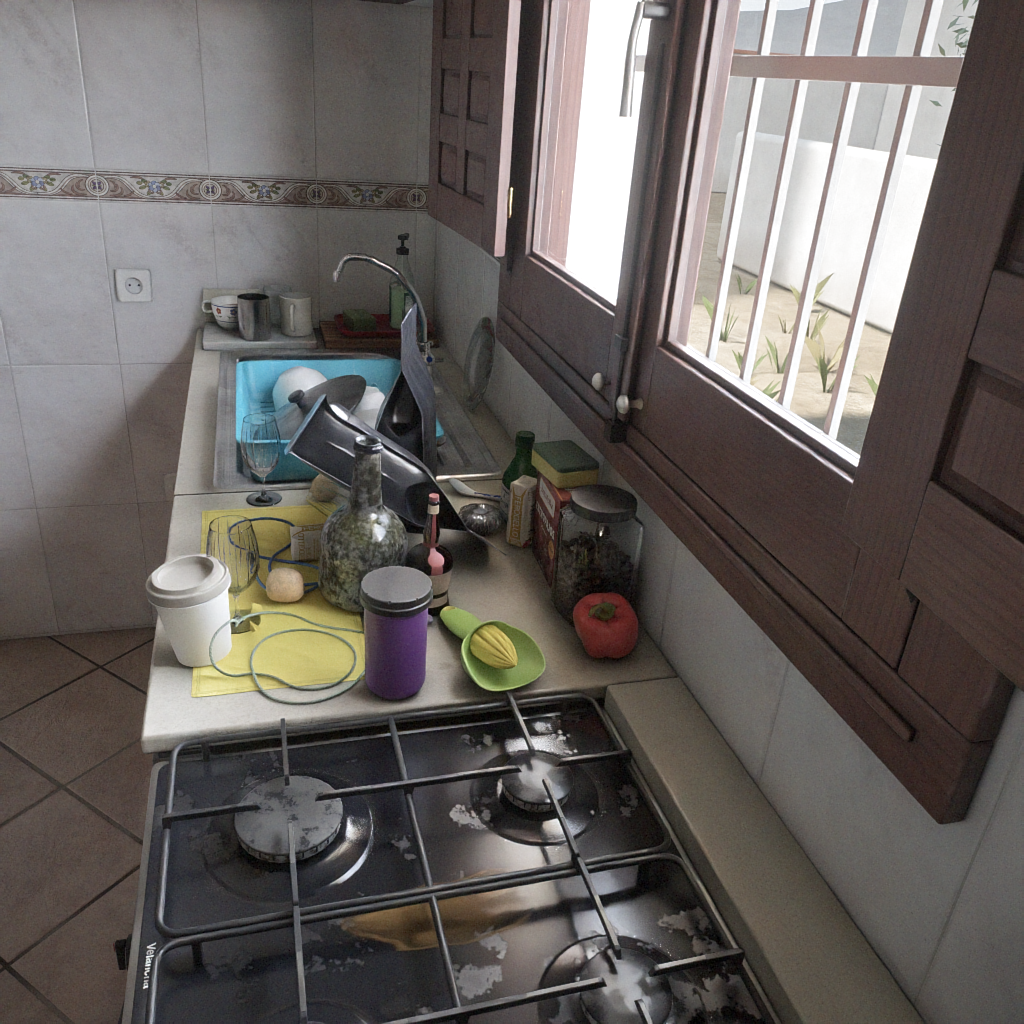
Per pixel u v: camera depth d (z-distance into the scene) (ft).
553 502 4.026
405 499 3.950
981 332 1.696
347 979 2.398
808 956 2.466
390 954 2.474
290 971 2.407
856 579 2.367
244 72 6.863
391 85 7.177
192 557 3.423
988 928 2.095
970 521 1.736
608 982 2.346
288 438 5.067
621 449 3.853
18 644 8.326
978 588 1.719
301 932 2.516
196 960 2.397
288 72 6.942
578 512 3.675
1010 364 1.627
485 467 5.335
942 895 2.236
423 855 2.672
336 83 7.065
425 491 4.053
